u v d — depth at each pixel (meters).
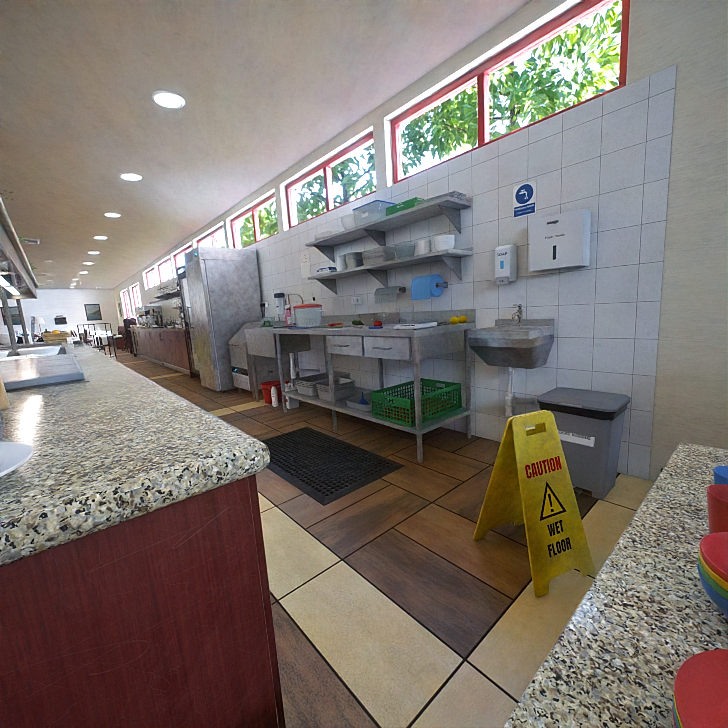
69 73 2.436
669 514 0.664
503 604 1.243
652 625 0.446
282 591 1.364
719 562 0.476
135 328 9.932
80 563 0.344
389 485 2.125
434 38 2.326
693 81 1.637
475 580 1.358
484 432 2.752
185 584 0.410
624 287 1.944
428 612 1.230
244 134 3.403
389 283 3.277
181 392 5.218
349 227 3.221
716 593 0.432
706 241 1.684
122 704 0.377
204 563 0.423
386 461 2.427
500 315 2.509
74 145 3.409
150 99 2.777
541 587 1.269
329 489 2.096
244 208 5.348
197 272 4.788
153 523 0.383
